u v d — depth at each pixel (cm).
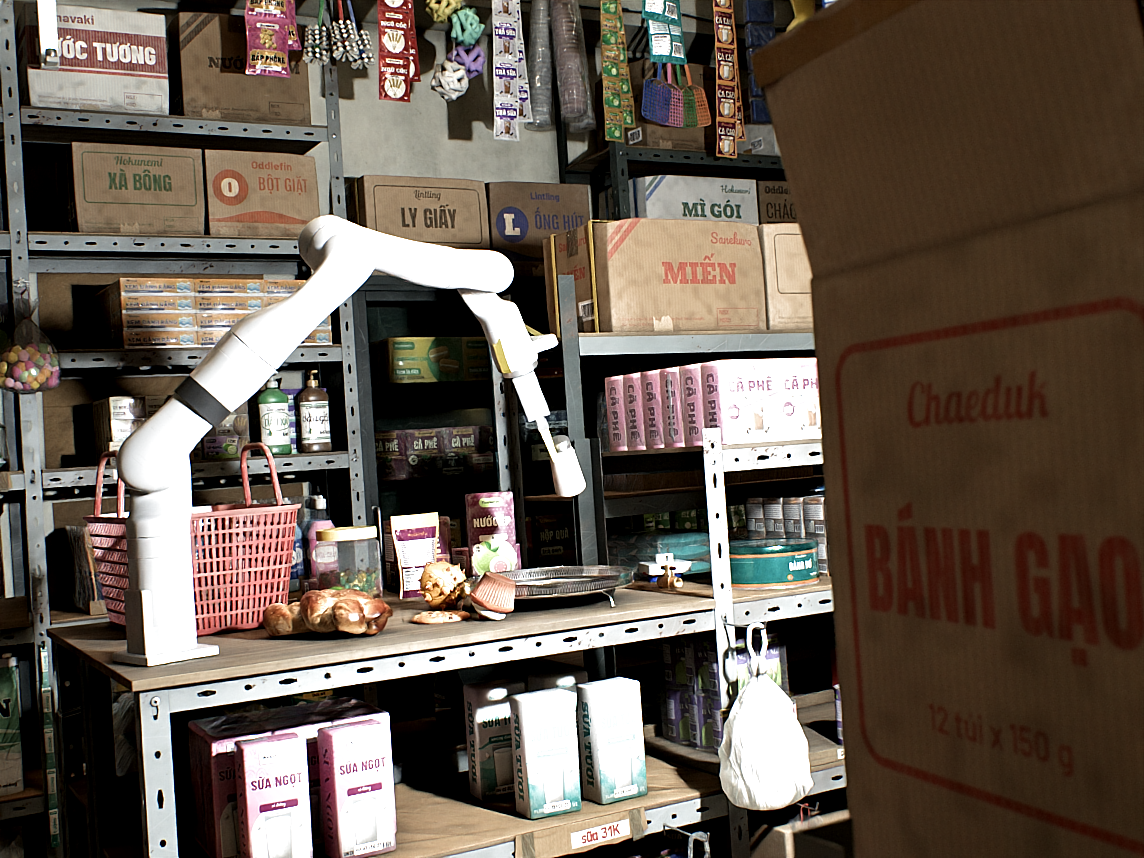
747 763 210.9
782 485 292.5
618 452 257.5
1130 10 55.1
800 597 233.9
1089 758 61.9
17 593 354.8
